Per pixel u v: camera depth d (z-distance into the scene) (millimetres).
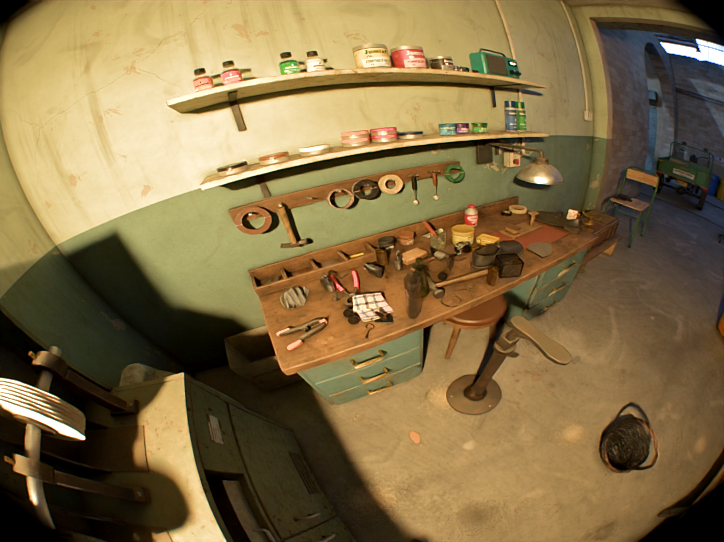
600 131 1311
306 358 714
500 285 863
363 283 999
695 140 2331
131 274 878
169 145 685
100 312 814
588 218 1542
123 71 442
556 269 1030
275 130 794
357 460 804
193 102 532
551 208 1647
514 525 340
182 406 416
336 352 722
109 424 344
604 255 1710
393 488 654
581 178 1609
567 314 1307
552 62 901
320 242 1133
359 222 1144
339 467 777
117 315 925
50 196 566
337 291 978
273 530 238
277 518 292
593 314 1246
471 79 756
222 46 525
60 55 247
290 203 957
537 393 929
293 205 966
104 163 615
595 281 1484
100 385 414
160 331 1079
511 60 738
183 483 243
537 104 1068
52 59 237
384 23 615
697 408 395
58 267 649
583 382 893
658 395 623
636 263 1524
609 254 1689
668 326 942
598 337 1094
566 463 551
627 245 1755
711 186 2384
